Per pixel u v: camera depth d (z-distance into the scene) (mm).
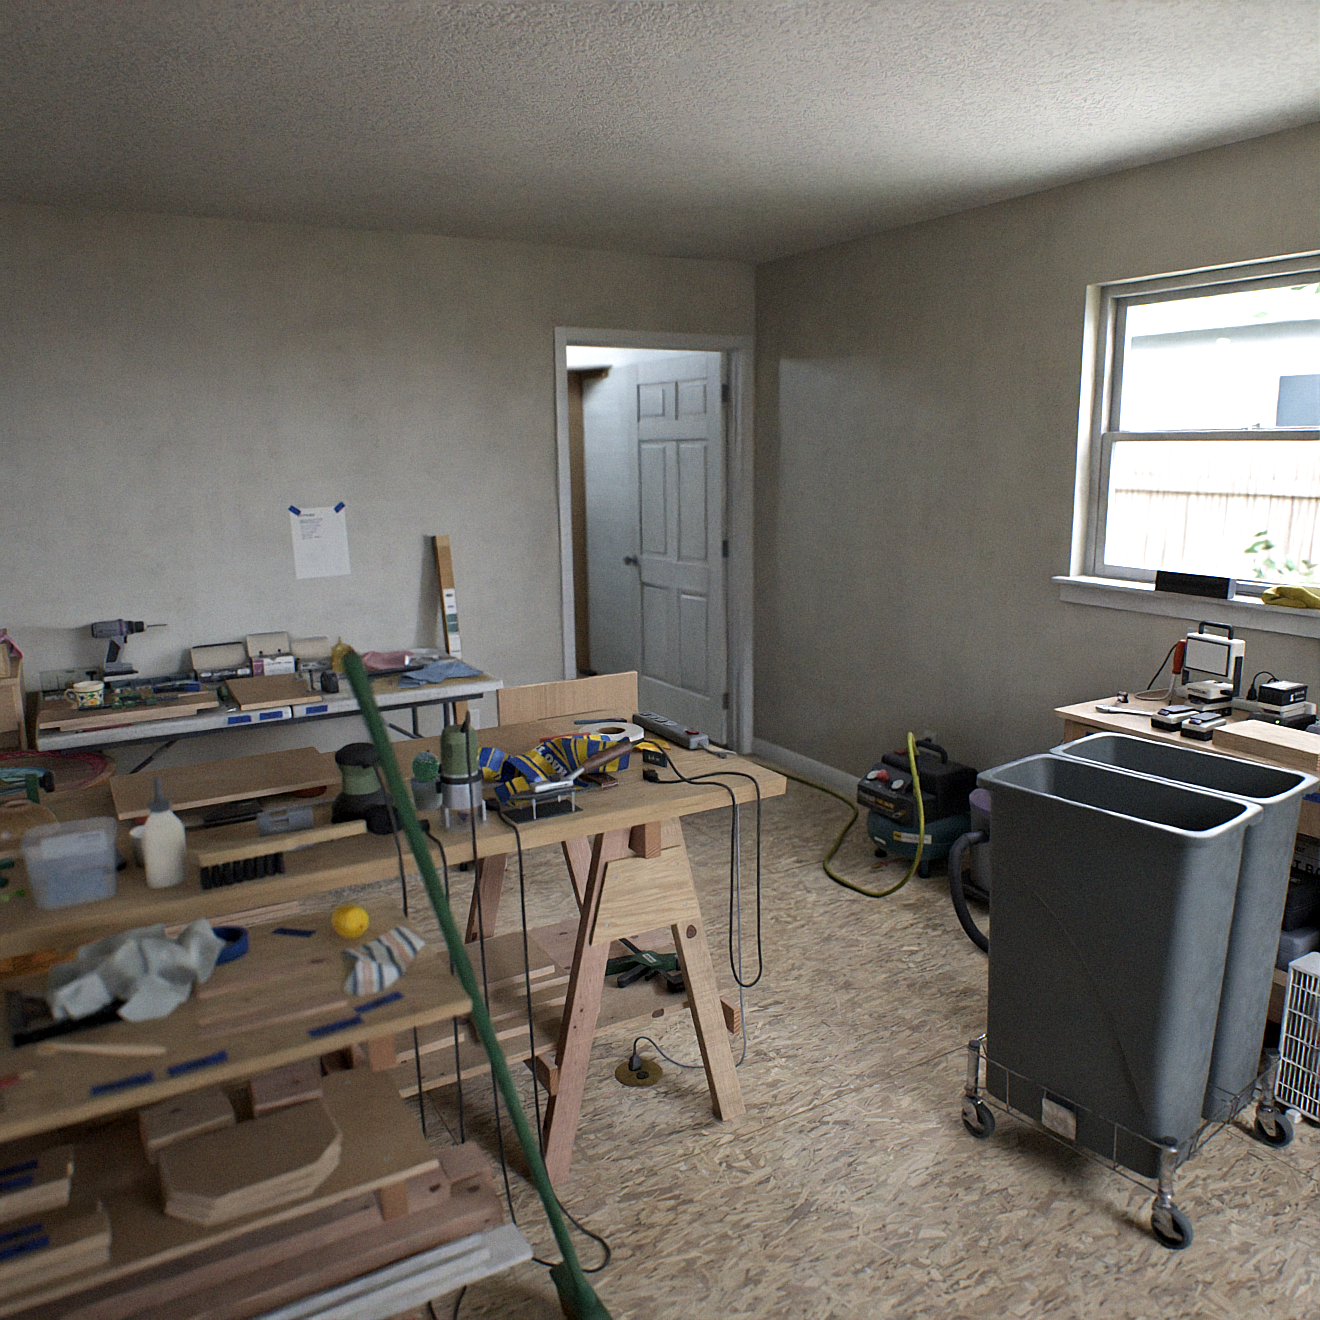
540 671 4843
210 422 3973
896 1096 2596
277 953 1673
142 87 2450
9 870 1859
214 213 3785
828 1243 2115
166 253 3804
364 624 4397
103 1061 1375
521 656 4783
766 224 4142
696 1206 2226
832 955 3325
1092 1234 2123
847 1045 2823
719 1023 2450
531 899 3766
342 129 2819
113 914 1682
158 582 3973
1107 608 3570
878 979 3171
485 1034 1591
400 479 4374
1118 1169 2314
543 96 2583
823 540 4853
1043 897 2194
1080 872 2116
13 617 3748
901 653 4483
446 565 4459
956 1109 2540
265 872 1842
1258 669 3131
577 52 2293
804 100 2637
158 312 3823
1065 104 2674
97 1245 1360
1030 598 3852
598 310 4696
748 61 2361
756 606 5379
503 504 4620
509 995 2462
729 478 5311
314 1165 1501
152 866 1766
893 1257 2074
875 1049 2802
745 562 5303
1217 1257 2051
